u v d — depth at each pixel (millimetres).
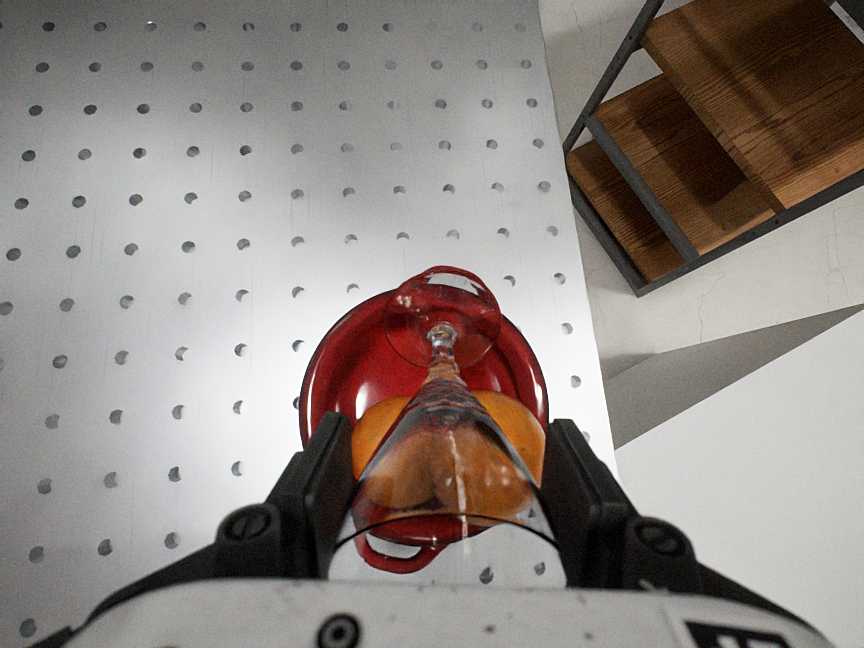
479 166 408
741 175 1016
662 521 83
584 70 1371
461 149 411
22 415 328
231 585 52
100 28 419
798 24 847
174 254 366
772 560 519
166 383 341
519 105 428
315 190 390
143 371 342
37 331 343
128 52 409
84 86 397
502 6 456
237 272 366
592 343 375
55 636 66
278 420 341
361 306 289
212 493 325
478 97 427
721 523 524
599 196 1193
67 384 335
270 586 52
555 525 112
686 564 73
